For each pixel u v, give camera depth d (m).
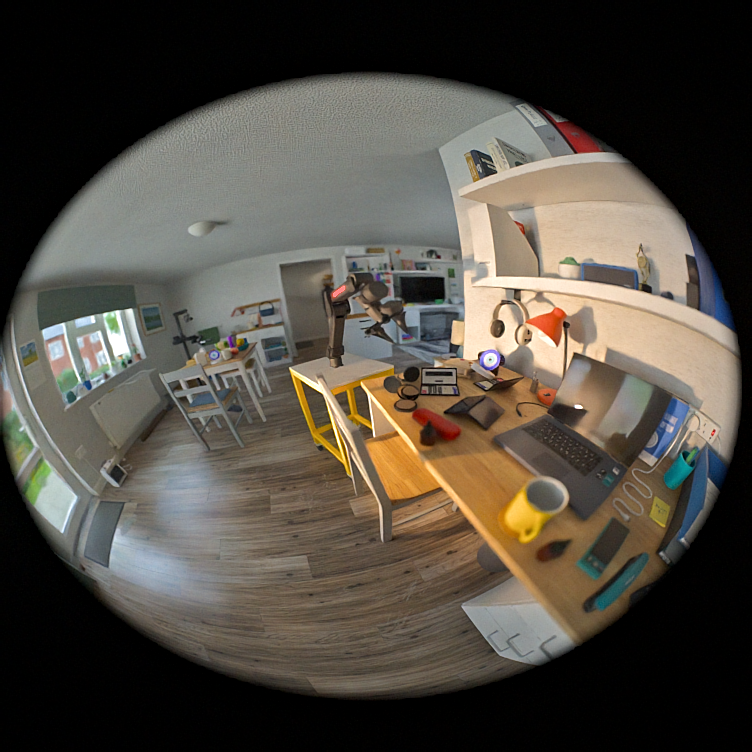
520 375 0.836
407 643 0.261
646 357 0.299
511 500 0.320
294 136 0.352
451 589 0.517
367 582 0.607
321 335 5.557
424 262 3.862
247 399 2.444
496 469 0.404
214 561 0.620
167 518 0.811
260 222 1.549
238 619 0.308
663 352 0.231
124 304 1.525
